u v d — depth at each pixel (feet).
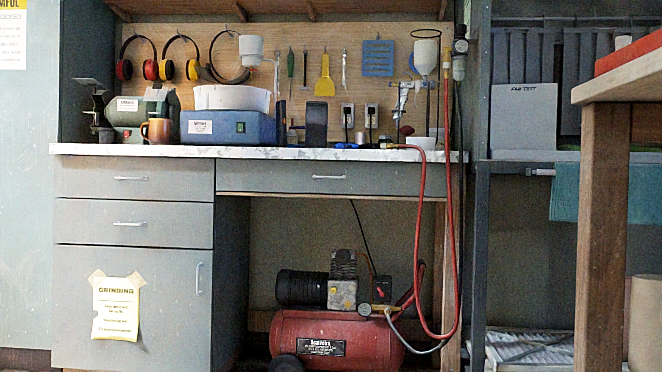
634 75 1.453
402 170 5.814
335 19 7.467
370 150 5.768
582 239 1.918
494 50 6.356
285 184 5.951
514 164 5.218
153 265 6.128
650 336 5.246
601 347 1.864
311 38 7.455
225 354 6.616
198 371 6.095
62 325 6.257
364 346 6.244
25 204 6.594
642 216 4.826
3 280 6.643
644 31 6.427
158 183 6.104
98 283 6.191
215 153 5.947
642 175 4.877
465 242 7.337
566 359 5.686
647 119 1.835
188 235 6.078
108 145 6.076
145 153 6.032
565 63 6.274
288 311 6.475
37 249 6.588
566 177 4.930
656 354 5.225
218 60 7.598
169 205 6.095
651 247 7.086
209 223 6.050
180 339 6.110
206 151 5.957
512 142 5.928
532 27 6.297
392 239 7.440
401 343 6.302
